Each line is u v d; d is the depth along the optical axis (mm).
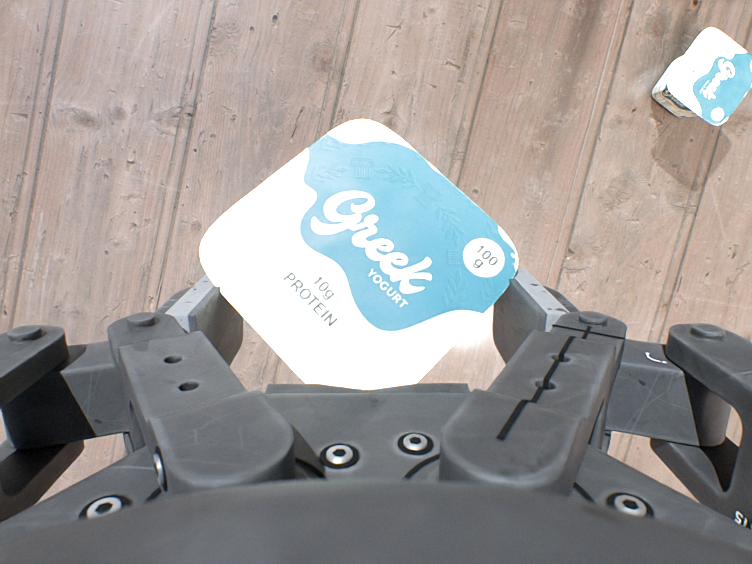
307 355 121
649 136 494
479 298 129
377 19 460
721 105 443
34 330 93
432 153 478
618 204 499
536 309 110
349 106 466
